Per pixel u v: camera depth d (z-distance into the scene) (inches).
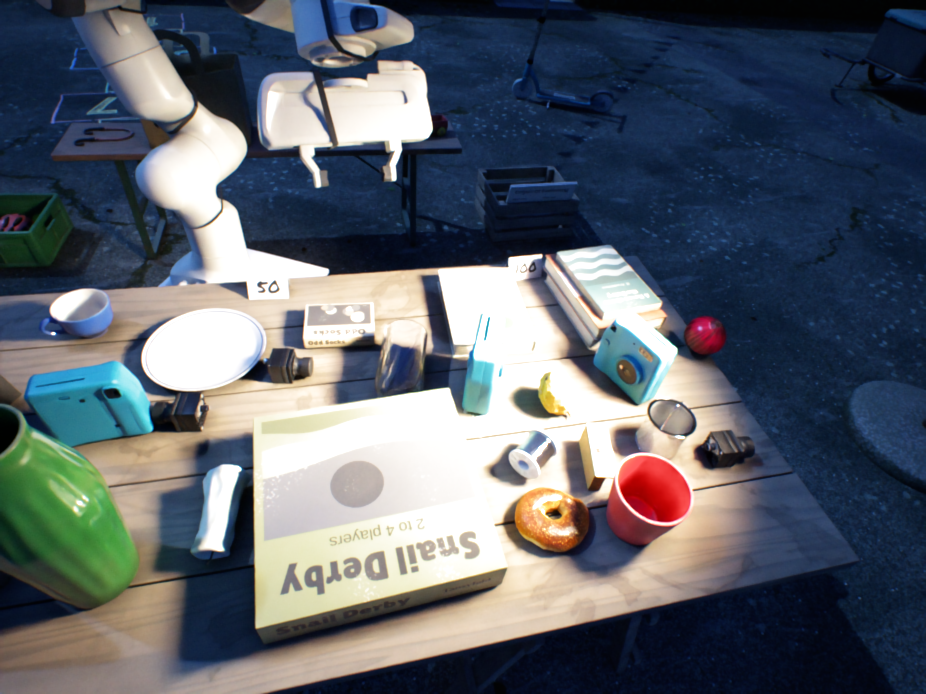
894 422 73.06
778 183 130.10
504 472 32.44
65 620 24.72
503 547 29.07
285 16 25.08
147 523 28.29
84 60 146.90
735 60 201.66
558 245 102.52
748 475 33.78
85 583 23.18
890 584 59.89
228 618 25.38
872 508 66.78
